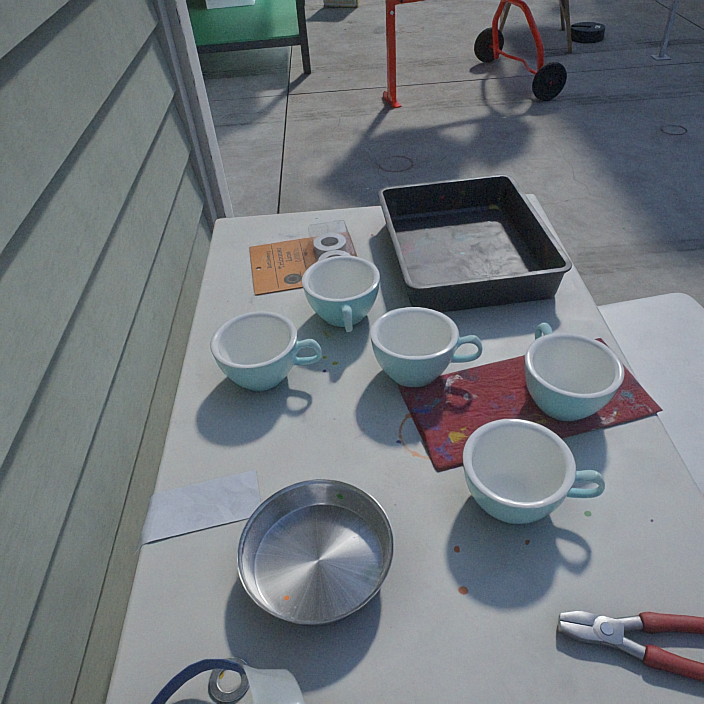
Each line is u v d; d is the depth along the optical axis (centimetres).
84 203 69.8
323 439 71.9
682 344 131.8
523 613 55.6
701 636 53.2
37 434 56.3
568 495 60.9
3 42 54.4
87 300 69.4
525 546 60.4
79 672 60.9
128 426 77.1
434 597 57.1
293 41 373.3
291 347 74.3
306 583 57.6
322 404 76.1
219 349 76.2
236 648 54.7
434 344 79.1
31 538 53.0
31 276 57.2
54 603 56.7
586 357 72.9
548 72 322.2
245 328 80.2
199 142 123.0
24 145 57.3
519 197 100.2
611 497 63.9
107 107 80.4
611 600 56.0
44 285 59.1
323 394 77.3
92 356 68.5
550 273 83.7
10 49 55.3
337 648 54.2
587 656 52.5
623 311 141.0
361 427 73.0
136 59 94.0
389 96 339.7
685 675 50.3
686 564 58.1
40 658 53.6
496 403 74.2
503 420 63.8
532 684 51.2
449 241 100.9
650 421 71.1
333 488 62.7
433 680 51.8
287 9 416.6
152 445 86.1
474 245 99.6
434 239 101.6
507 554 59.9
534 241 95.2
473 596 57.0
